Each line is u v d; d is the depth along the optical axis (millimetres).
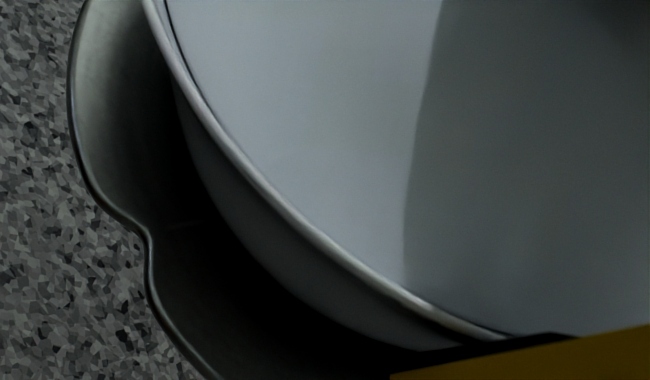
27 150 224
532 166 91
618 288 94
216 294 122
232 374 116
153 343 225
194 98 82
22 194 216
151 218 122
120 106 128
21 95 231
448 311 90
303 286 109
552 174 91
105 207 121
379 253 89
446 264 90
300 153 90
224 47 93
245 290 126
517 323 91
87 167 122
